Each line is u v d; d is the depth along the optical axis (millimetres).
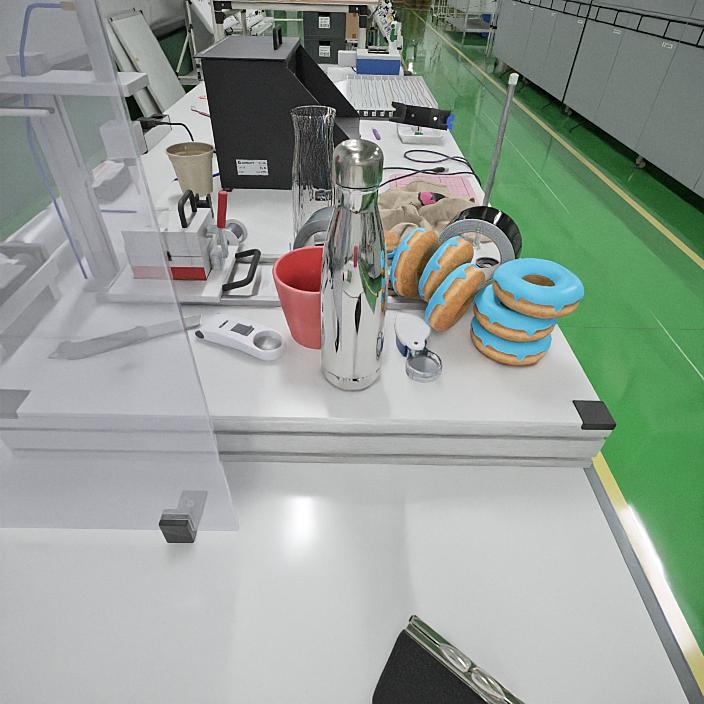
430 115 1244
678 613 1317
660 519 1541
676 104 3625
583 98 5074
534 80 6437
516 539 472
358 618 412
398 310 639
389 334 598
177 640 395
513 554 460
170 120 1630
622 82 4352
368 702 366
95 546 456
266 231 814
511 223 622
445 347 580
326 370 505
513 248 605
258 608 416
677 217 3424
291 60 948
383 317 463
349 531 474
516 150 4567
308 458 530
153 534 467
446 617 414
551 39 5917
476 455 534
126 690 368
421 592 430
